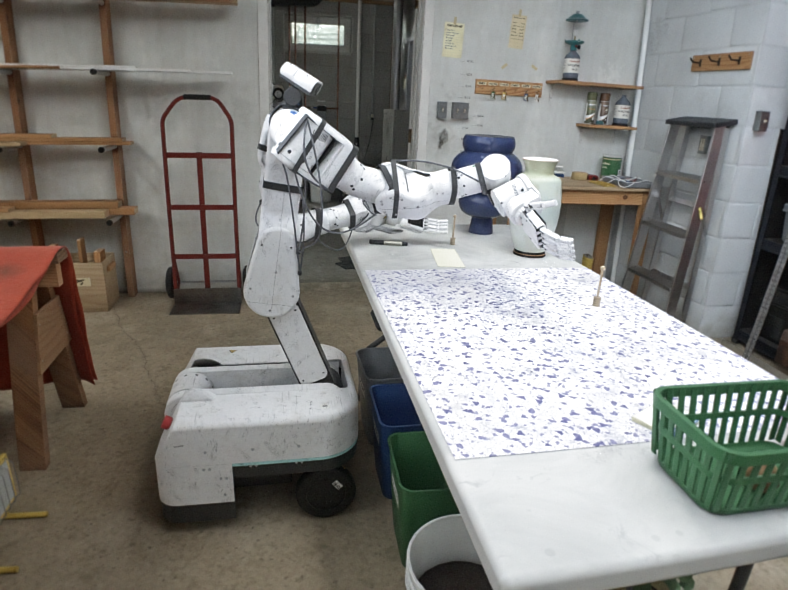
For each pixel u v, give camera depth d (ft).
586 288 5.178
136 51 10.013
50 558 4.806
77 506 5.464
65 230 10.834
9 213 9.681
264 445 5.046
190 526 5.313
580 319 4.396
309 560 4.994
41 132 10.156
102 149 9.429
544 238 4.223
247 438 4.988
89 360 6.976
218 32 10.171
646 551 2.068
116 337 9.368
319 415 5.098
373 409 5.982
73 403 7.167
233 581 4.719
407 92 16.457
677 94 10.725
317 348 5.578
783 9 8.518
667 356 3.784
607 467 2.571
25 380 5.837
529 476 2.490
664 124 11.154
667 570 2.057
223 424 4.911
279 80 21.552
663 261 11.349
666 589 3.983
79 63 9.894
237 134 10.853
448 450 2.662
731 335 10.568
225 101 10.605
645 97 11.722
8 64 9.170
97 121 10.285
